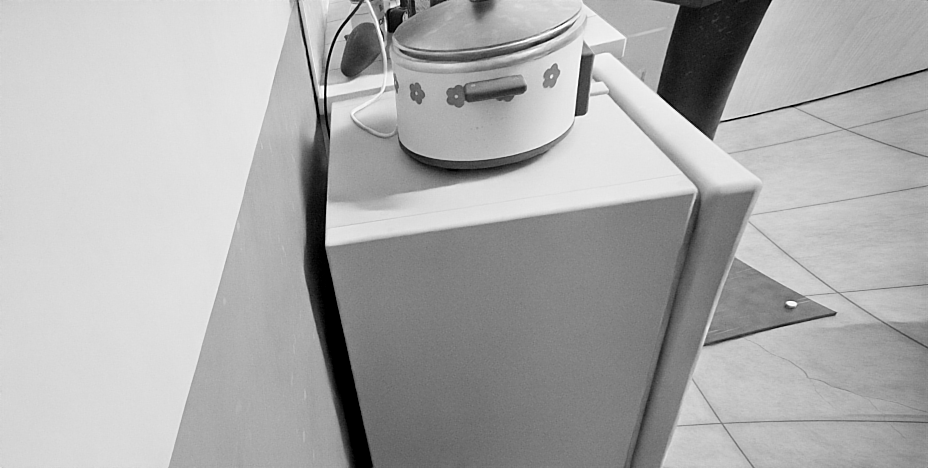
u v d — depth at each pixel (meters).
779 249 1.743
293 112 0.856
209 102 0.438
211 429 0.357
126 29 0.305
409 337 0.851
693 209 0.706
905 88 2.211
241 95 0.543
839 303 1.559
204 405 0.350
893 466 1.246
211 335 0.377
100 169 0.259
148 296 0.291
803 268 1.670
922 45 2.200
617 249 0.734
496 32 0.695
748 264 1.721
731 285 1.652
